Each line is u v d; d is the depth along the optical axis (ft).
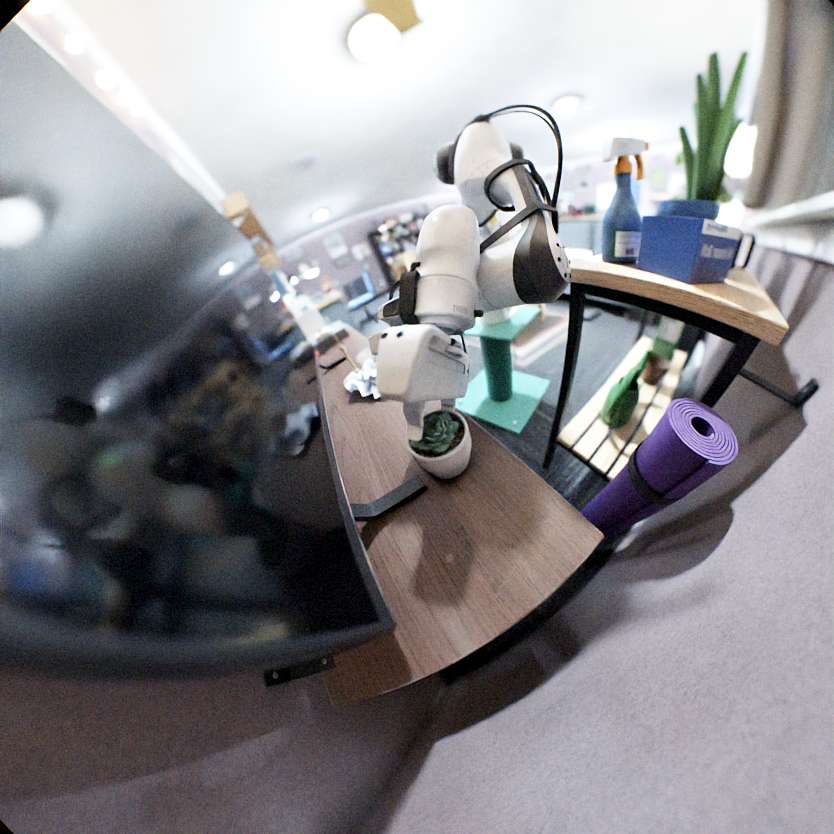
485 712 0.509
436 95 1.975
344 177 5.551
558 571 0.524
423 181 9.118
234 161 1.821
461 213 0.581
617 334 3.833
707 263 0.325
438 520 0.796
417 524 0.810
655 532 0.915
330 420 1.562
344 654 0.490
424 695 0.820
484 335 2.344
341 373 2.142
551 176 8.915
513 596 0.523
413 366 0.540
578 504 2.066
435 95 1.972
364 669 0.444
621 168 0.376
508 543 0.650
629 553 1.062
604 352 3.574
